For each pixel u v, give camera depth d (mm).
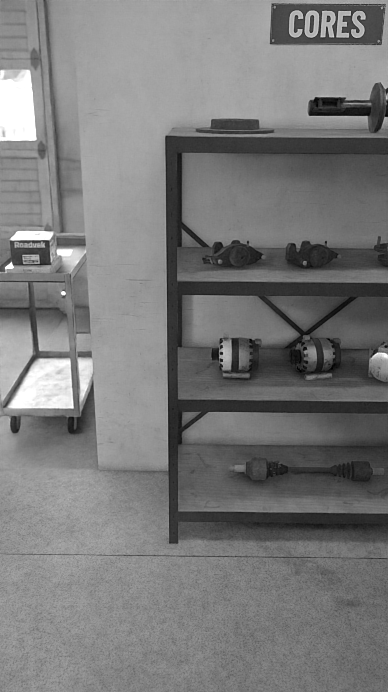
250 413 2814
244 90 2330
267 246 2541
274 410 2240
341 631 2055
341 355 2612
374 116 2052
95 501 2702
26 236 2977
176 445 2293
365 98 2336
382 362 2340
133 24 2254
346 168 2428
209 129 2061
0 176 4759
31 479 2853
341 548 2432
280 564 2346
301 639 2023
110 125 2379
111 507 2663
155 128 2381
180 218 2491
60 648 1984
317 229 2514
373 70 2302
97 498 2722
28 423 3338
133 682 1871
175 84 2325
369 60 2290
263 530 2529
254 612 2128
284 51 2282
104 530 2523
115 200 2480
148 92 2336
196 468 2672
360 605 2160
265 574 2297
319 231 2517
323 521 2410
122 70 2310
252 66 2301
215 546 2438
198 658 1952
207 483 2569
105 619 2095
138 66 2304
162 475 2890
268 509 2411
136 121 2373
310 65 2298
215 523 2569
